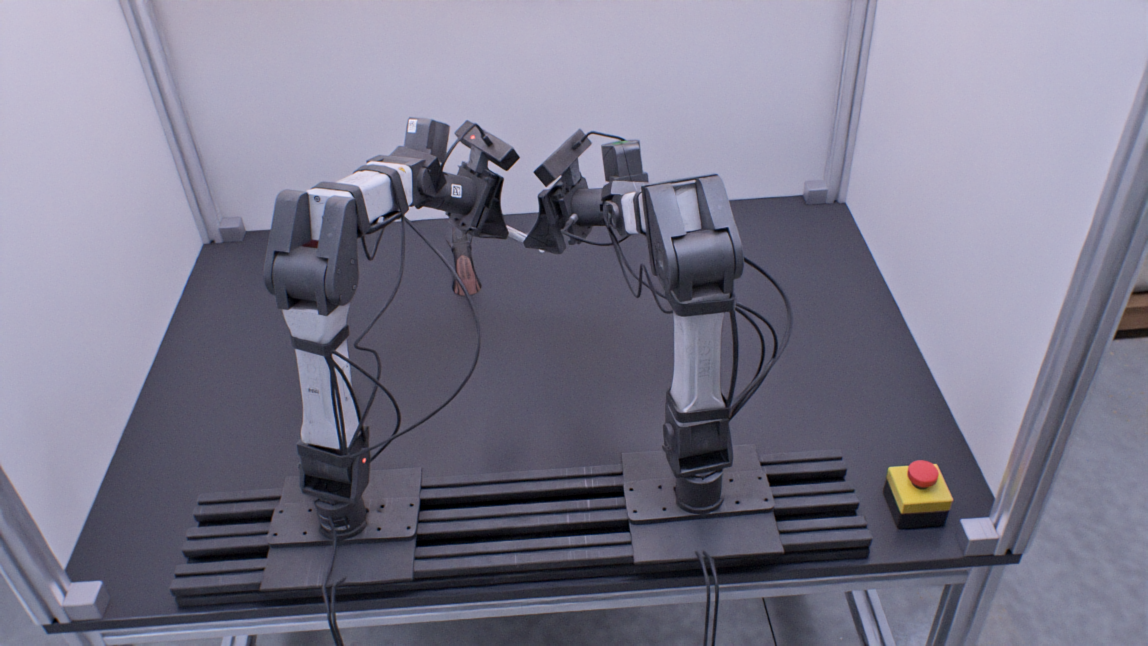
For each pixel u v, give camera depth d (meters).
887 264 1.786
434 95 1.855
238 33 1.759
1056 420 1.176
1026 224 1.254
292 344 1.186
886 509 1.392
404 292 1.835
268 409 1.602
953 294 1.499
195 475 1.495
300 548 1.320
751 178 2.010
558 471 1.418
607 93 1.873
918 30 1.568
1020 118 1.251
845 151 1.942
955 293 1.491
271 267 1.141
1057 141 1.165
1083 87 1.101
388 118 1.880
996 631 2.125
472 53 1.807
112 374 1.552
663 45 1.819
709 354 1.198
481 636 2.164
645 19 1.785
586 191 1.466
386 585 1.307
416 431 1.550
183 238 1.887
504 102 1.872
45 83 1.406
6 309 1.268
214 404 1.617
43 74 1.402
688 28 1.801
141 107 1.733
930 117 1.542
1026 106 1.234
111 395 1.544
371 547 1.317
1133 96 1.010
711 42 1.820
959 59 1.422
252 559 1.319
